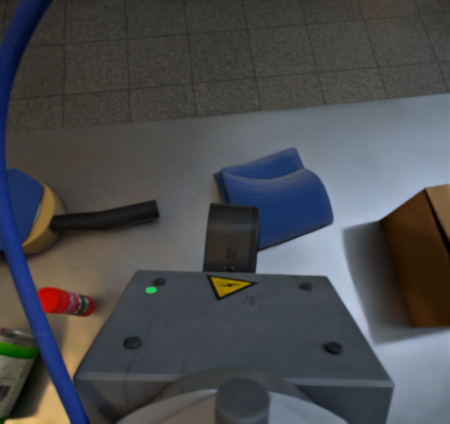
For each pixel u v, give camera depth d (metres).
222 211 0.232
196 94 1.628
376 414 0.121
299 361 0.127
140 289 0.175
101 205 0.552
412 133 0.604
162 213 0.550
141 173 0.571
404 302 0.516
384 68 1.695
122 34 1.726
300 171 0.557
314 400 0.120
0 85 0.094
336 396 0.119
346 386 0.118
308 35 1.748
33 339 0.484
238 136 0.596
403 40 1.750
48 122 1.566
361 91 1.652
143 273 0.193
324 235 0.545
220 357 0.127
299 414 0.084
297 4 1.808
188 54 1.697
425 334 0.503
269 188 0.520
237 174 0.547
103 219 0.502
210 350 0.131
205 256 0.226
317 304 0.167
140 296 0.168
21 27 0.083
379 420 0.122
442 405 0.475
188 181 0.568
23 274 0.113
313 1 1.817
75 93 1.616
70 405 0.111
